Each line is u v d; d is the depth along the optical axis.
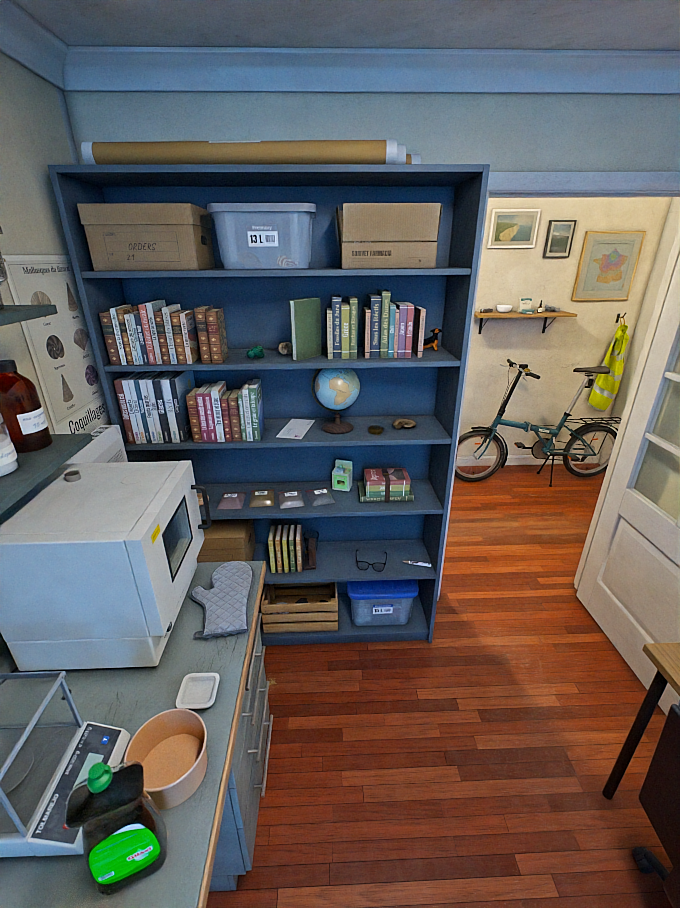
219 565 1.410
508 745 1.733
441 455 1.865
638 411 1.958
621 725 1.804
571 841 1.449
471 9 1.143
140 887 0.691
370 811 1.531
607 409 3.843
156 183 1.490
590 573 2.342
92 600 0.951
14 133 1.201
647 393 1.901
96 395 1.596
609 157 1.574
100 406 1.622
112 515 0.972
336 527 2.220
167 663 1.072
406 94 1.473
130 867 0.679
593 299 3.408
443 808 1.538
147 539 0.921
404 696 1.929
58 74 1.378
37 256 1.279
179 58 1.365
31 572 0.912
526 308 3.332
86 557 0.901
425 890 1.340
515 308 3.438
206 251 1.535
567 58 1.395
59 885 0.694
